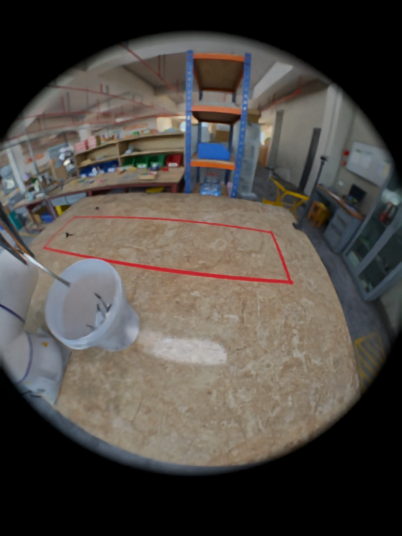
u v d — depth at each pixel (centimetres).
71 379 20.2
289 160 366.9
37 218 177.5
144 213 79.2
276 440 10.7
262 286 46.1
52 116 249.9
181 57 140.9
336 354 23.8
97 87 206.9
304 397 17.8
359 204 119.2
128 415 17.3
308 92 146.5
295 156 324.5
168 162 135.2
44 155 525.2
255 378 25.3
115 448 25.2
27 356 12.7
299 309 38.6
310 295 42.0
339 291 112.9
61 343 27.0
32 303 33.4
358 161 104.9
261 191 315.1
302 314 37.1
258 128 192.0
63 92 105.7
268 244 62.1
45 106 114.2
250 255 56.8
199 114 86.5
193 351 31.8
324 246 173.2
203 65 42.5
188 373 27.5
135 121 776.6
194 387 24.8
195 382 25.7
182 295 43.9
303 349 28.6
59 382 17.7
